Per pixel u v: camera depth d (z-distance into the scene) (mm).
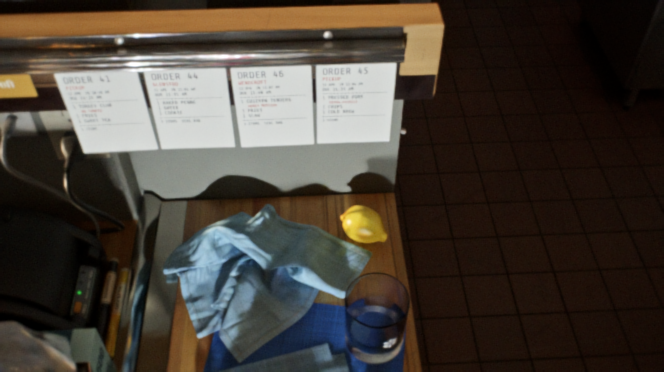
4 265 818
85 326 863
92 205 1000
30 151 914
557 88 2925
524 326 2132
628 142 2701
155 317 915
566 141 2700
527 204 2475
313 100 707
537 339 2101
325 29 642
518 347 2083
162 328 904
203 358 876
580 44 3139
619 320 2150
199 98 694
